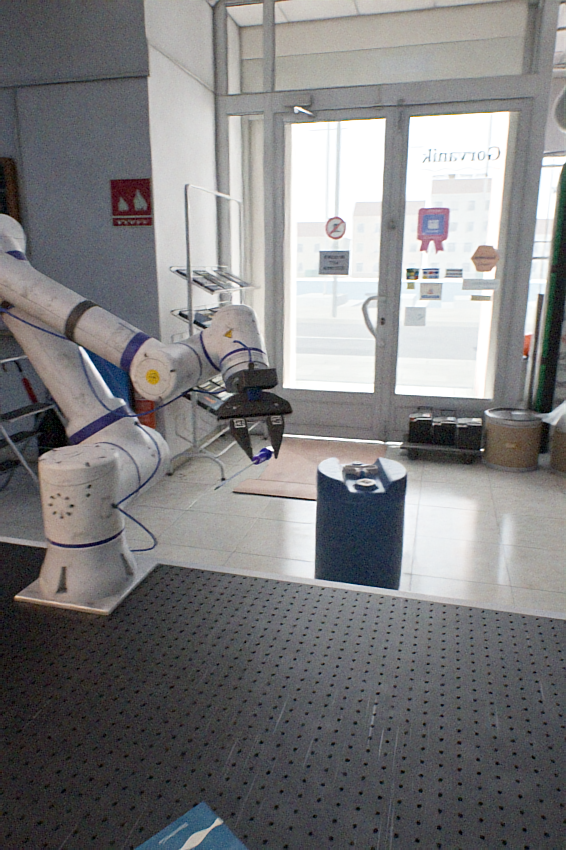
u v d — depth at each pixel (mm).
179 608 1228
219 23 4513
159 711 944
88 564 1231
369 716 934
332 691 989
